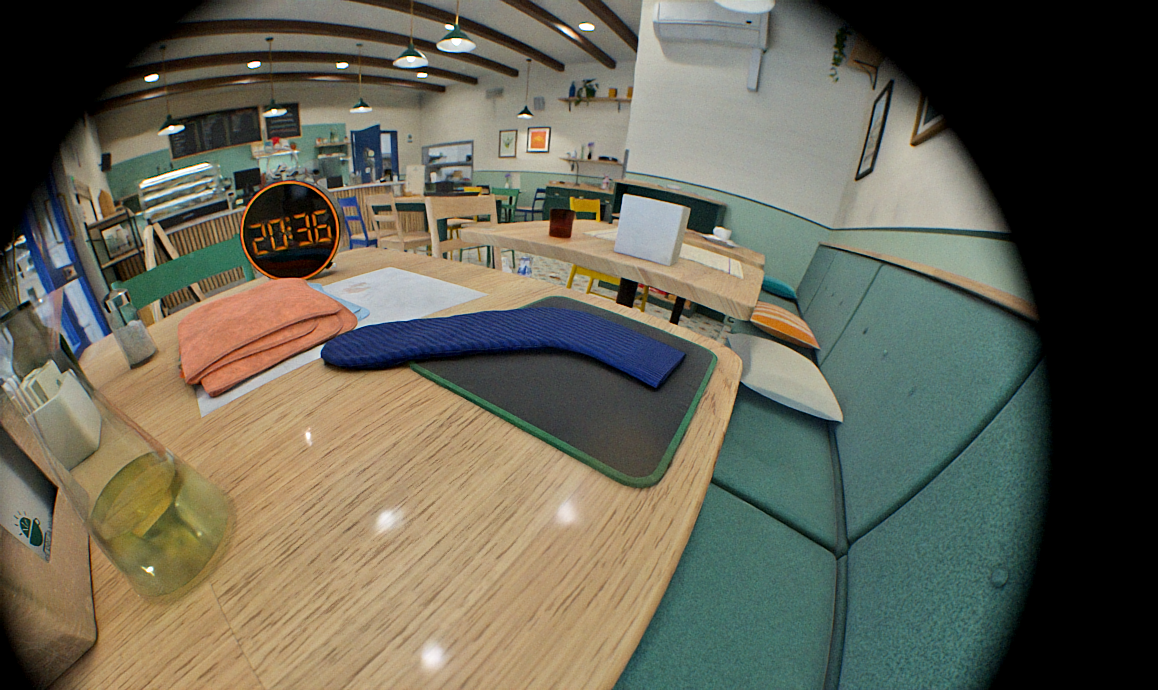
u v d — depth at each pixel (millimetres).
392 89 4221
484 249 3867
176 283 503
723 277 585
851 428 547
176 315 346
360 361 215
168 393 198
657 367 221
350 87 3718
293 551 119
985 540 134
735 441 608
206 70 1594
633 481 155
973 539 151
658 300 2580
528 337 241
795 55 895
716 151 1735
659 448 173
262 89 2741
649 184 2053
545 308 289
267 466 152
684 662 312
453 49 1493
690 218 2187
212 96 2266
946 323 283
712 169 1843
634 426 186
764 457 577
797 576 383
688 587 384
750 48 1036
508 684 92
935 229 360
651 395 211
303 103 3377
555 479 158
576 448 170
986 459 163
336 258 509
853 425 543
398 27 1976
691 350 271
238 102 2623
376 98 4193
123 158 1837
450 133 4988
